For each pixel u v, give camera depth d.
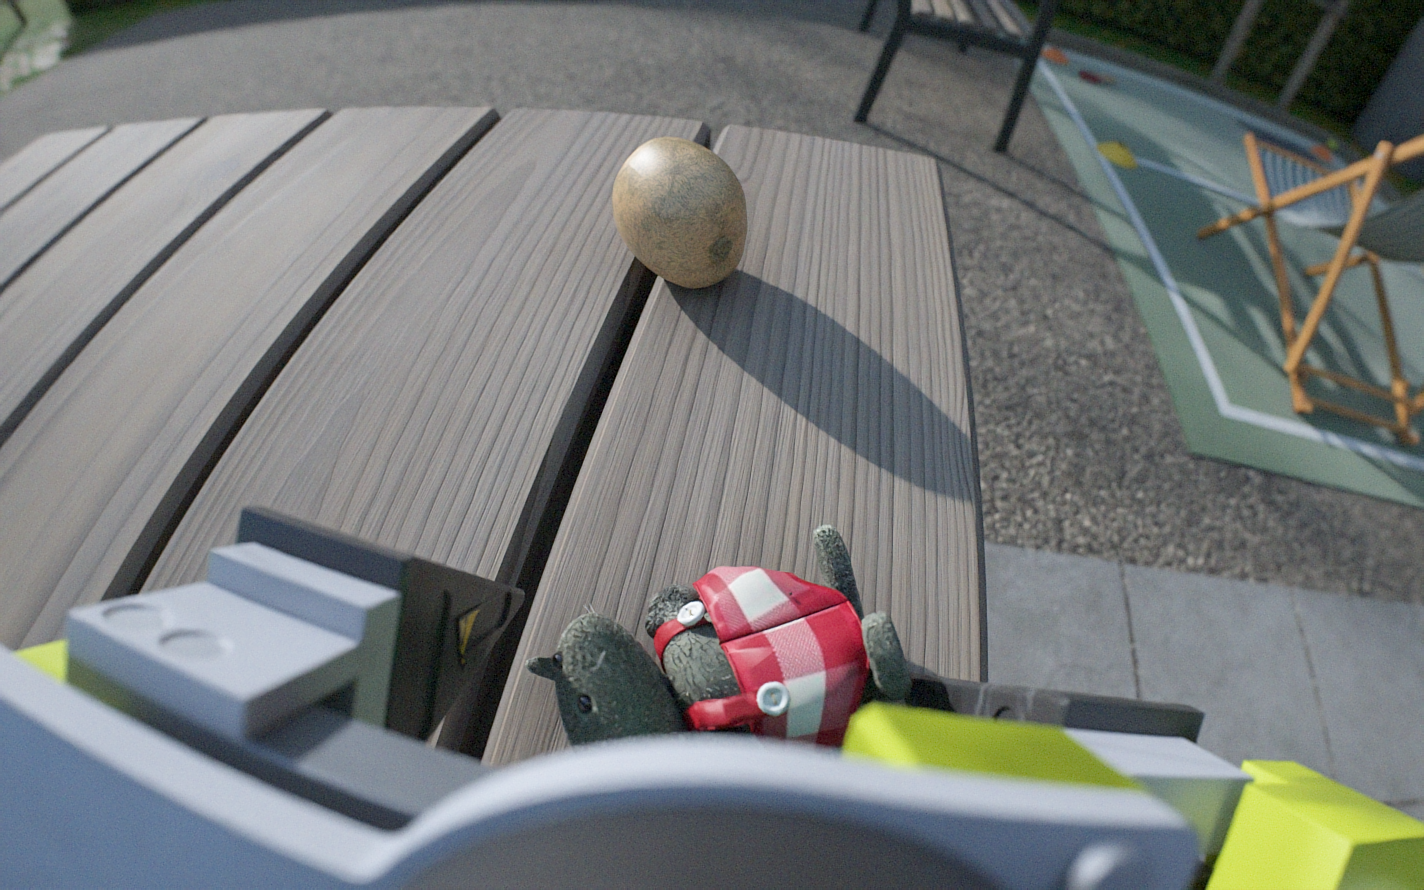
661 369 0.186
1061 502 1.085
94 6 4.140
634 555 0.149
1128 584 0.985
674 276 0.192
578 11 2.688
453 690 0.088
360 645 0.057
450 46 2.369
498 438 0.167
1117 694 0.863
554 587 0.142
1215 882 0.052
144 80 2.434
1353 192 1.464
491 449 0.165
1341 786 0.052
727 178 0.176
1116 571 0.999
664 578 0.146
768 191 0.251
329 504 0.150
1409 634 0.921
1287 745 0.799
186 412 0.164
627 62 2.221
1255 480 1.151
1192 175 2.102
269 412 0.167
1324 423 1.278
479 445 0.165
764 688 0.101
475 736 0.130
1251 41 3.368
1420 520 1.113
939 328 0.206
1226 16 3.282
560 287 0.206
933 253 0.233
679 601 0.129
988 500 1.078
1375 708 0.828
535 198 0.240
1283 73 3.455
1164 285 1.553
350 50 2.411
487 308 0.198
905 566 0.152
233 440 0.160
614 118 0.288
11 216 0.244
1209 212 1.909
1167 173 2.065
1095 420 1.217
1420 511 1.131
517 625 0.151
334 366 0.179
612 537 0.151
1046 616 0.944
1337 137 2.861
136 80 2.452
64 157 0.288
